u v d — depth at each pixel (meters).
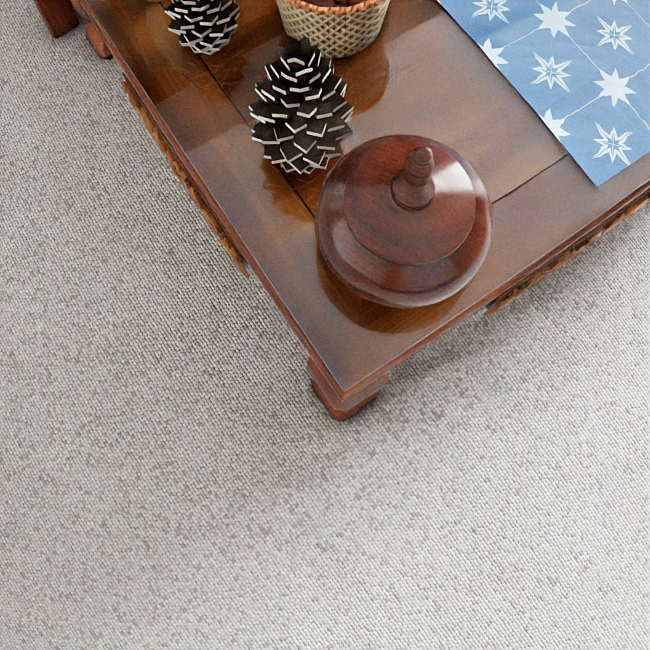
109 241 0.812
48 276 0.800
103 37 0.677
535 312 0.791
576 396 0.764
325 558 0.717
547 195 0.625
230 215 0.618
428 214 0.510
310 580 0.710
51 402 0.760
